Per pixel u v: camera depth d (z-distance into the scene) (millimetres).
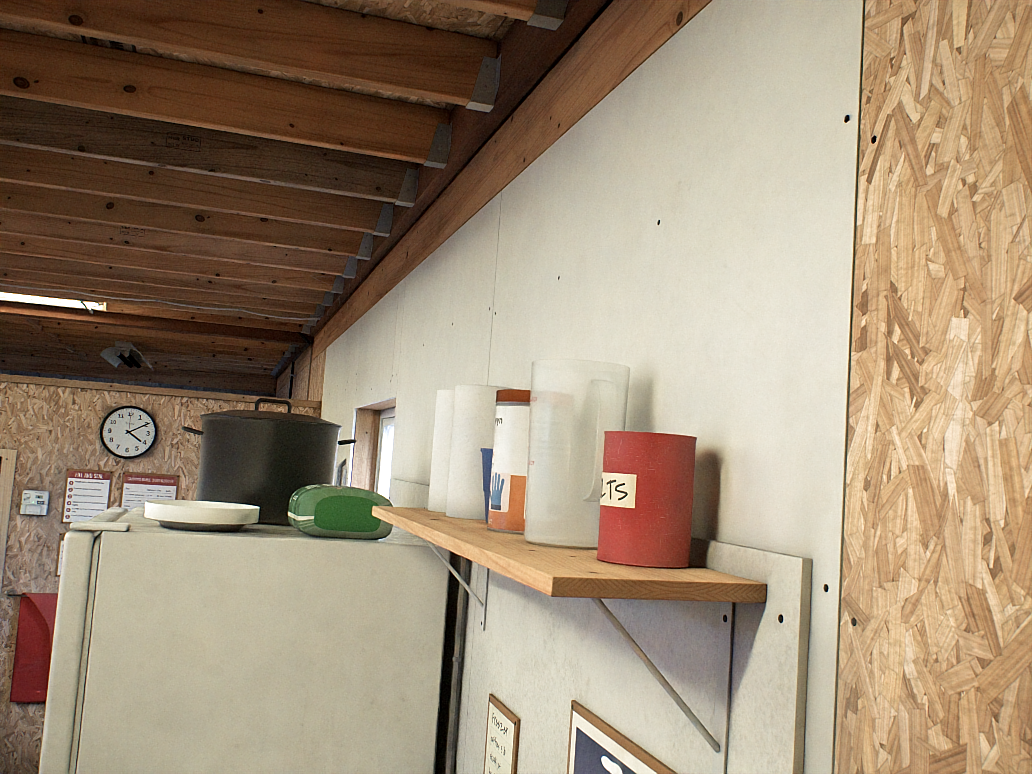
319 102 2329
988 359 697
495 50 2012
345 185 2756
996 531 675
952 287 739
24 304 5763
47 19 1752
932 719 717
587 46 1612
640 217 1329
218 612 1856
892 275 808
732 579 937
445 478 1792
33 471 4909
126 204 3379
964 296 726
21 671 4784
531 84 1883
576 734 1327
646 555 997
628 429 1300
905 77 816
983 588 682
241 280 4332
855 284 855
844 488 845
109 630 1797
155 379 9806
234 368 9575
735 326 1051
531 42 1776
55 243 4093
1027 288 669
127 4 1796
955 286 736
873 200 841
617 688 1228
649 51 1355
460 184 2457
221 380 9998
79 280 4893
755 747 916
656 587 887
